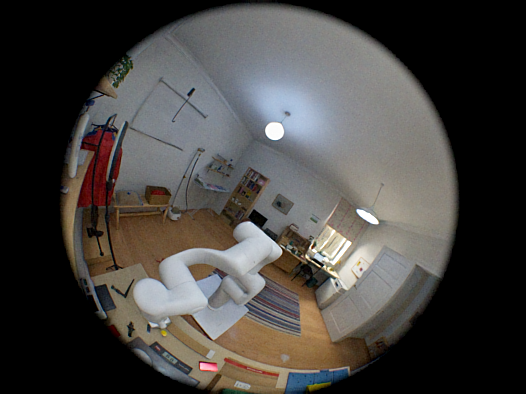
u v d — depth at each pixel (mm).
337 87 507
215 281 678
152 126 940
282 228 3105
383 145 638
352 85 390
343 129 931
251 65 671
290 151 2575
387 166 783
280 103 1171
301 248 2759
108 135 251
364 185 1538
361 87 346
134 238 981
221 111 1801
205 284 604
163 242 1379
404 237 981
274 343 721
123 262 595
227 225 3214
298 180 3019
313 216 2887
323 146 1531
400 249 961
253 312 1181
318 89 655
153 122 915
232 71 834
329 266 2690
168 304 100
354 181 1717
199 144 1940
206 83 1113
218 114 1801
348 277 1957
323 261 2676
